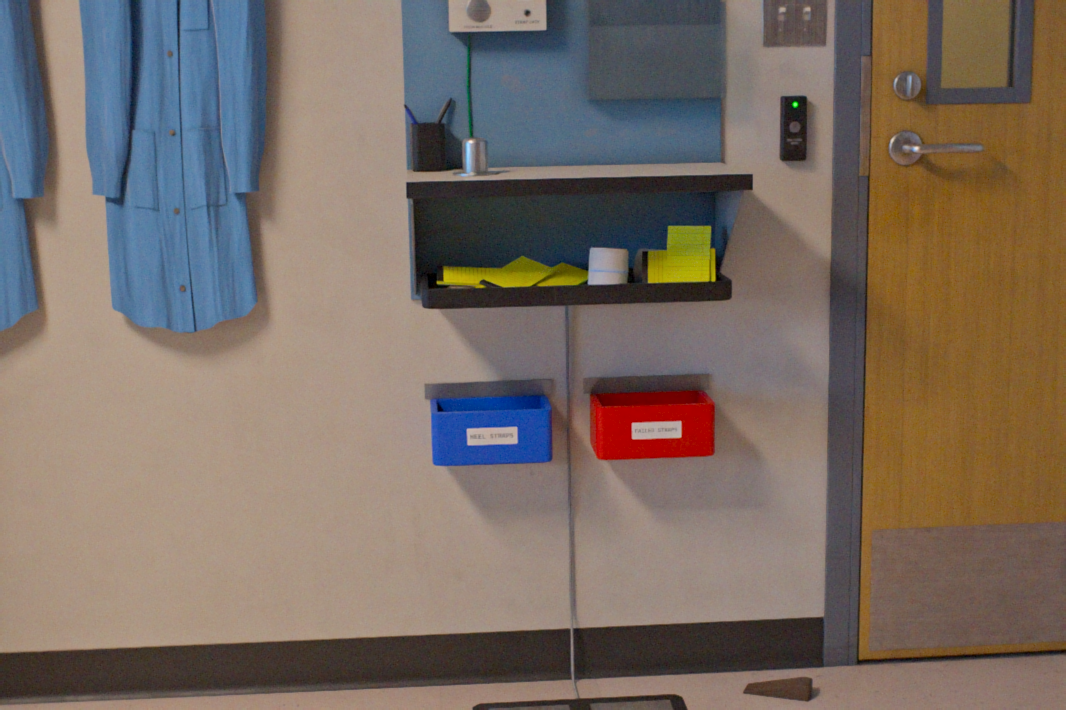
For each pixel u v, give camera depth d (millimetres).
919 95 2882
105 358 2868
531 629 3029
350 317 2889
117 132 2709
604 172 2683
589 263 2745
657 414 2833
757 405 2981
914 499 3028
